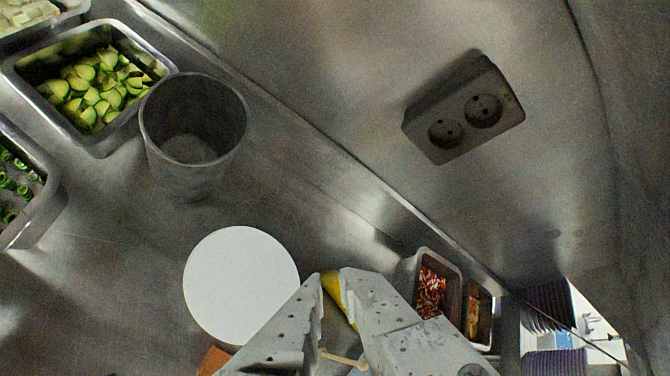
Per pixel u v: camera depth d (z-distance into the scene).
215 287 0.177
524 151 0.241
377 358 0.052
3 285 0.097
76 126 0.167
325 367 0.269
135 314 0.171
